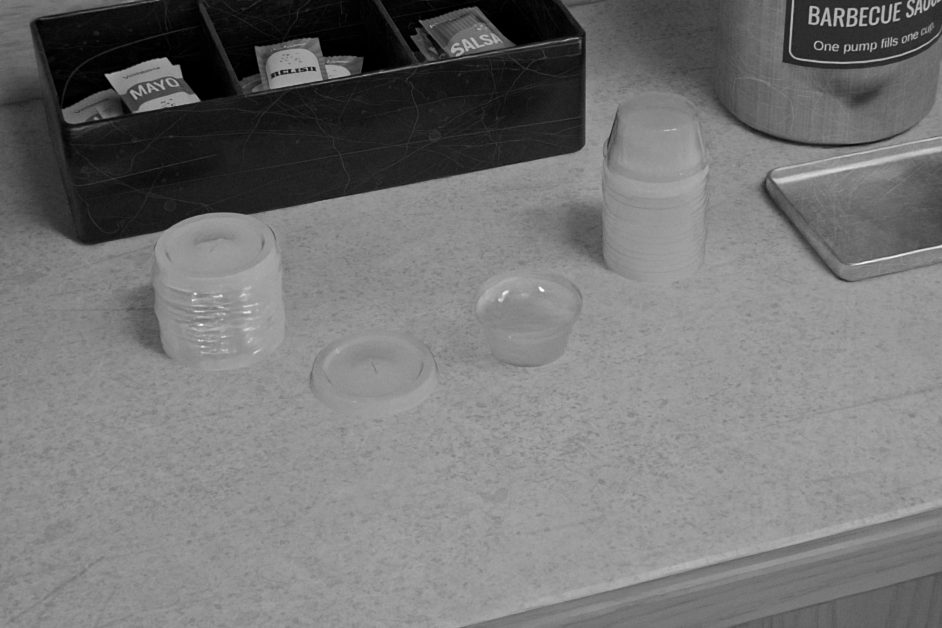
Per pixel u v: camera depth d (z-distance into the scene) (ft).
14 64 4.412
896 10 4.044
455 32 4.278
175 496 3.351
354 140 4.037
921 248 3.824
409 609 3.116
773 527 3.251
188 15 4.298
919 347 3.641
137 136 3.877
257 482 3.376
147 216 3.982
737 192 4.090
